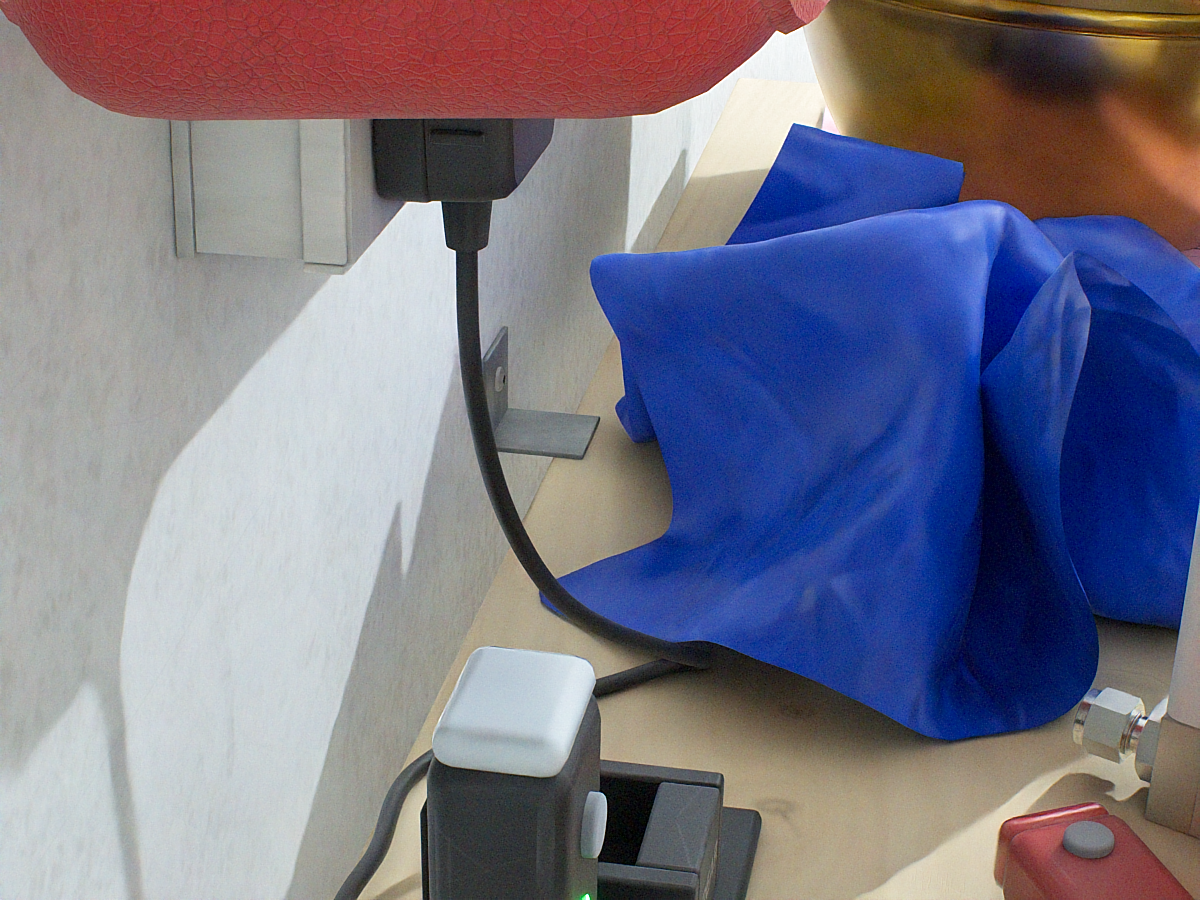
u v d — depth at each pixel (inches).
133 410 15.06
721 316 22.97
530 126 15.96
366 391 21.10
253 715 18.44
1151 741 19.38
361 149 15.28
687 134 42.59
